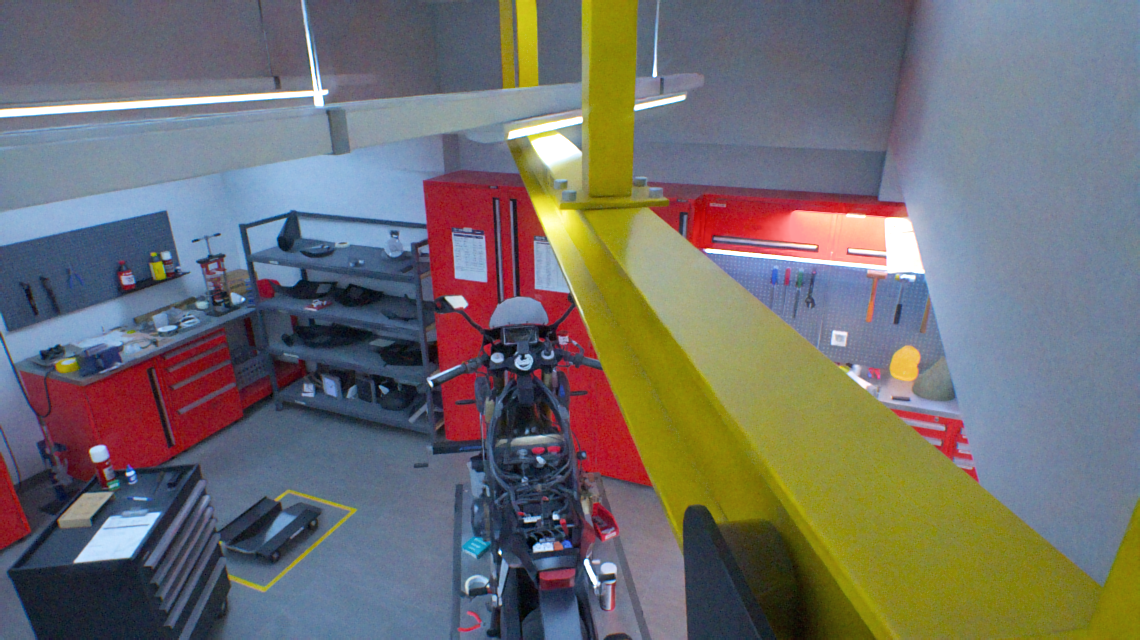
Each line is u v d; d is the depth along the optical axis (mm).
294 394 5555
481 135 1027
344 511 4379
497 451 2595
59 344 4543
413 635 3432
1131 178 422
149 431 4721
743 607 259
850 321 4087
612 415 4465
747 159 3996
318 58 3393
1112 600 130
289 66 3229
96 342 4721
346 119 714
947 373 3711
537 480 2347
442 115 878
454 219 4383
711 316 411
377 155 5008
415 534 4163
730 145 4005
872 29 3357
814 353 359
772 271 4159
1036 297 578
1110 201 449
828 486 247
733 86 3703
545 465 2619
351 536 4148
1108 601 131
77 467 4617
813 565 301
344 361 5138
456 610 2693
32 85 1624
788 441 276
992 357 695
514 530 1921
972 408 748
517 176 4488
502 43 2567
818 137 3632
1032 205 634
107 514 2925
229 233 5849
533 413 3021
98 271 4833
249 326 6118
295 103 3296
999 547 216
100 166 487
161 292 5335
